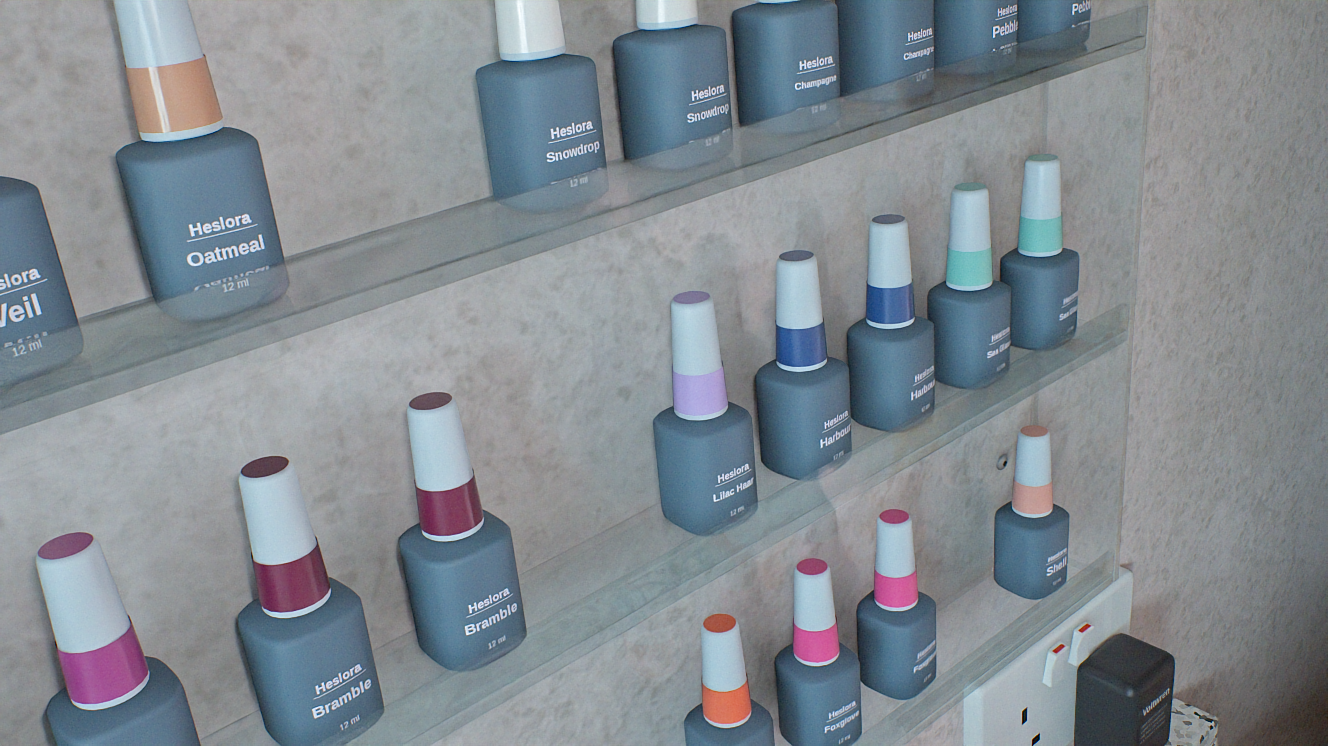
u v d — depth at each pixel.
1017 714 0.653
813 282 0.428
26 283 0.257
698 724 0.464
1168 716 0.690
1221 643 0.841
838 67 0.401
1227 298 0.718
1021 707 0.654
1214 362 0.727
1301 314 0.793
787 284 0.427
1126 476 0.689
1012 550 0.577
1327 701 1.021
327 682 0.328
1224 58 0.646
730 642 0.447
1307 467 0.865
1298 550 0.893
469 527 0.353
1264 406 0.791
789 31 0.384
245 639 0.329
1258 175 0.705
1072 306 0.531
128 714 0.297
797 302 0.428
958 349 0.499
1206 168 0.663
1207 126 0.652
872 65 0.422
